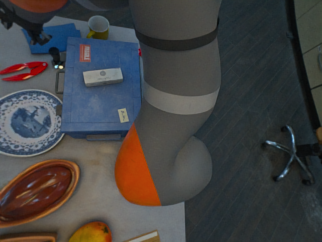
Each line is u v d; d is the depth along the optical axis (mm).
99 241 605
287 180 1946
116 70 691
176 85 270
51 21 893
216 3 205
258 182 1860
